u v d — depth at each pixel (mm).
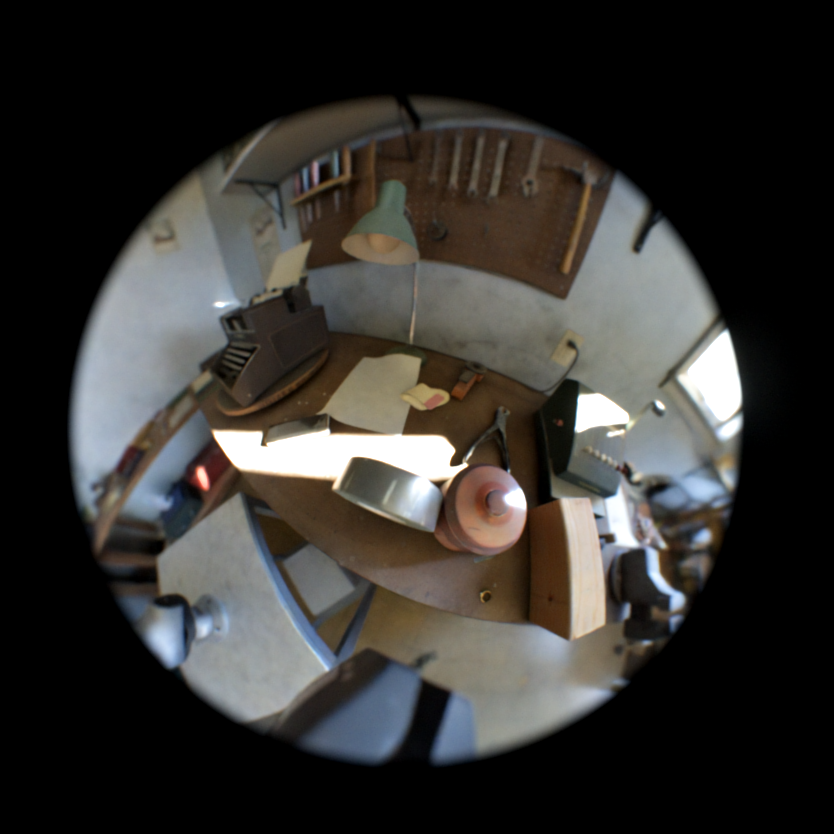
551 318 307
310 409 361
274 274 307
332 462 284
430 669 371
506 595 155
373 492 131
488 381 478
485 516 151
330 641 447
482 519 150
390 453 304
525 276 254
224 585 134
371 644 469
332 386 416
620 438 185
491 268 280
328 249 357
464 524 150
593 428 205
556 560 135
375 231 128
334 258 384
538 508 210
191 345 536
